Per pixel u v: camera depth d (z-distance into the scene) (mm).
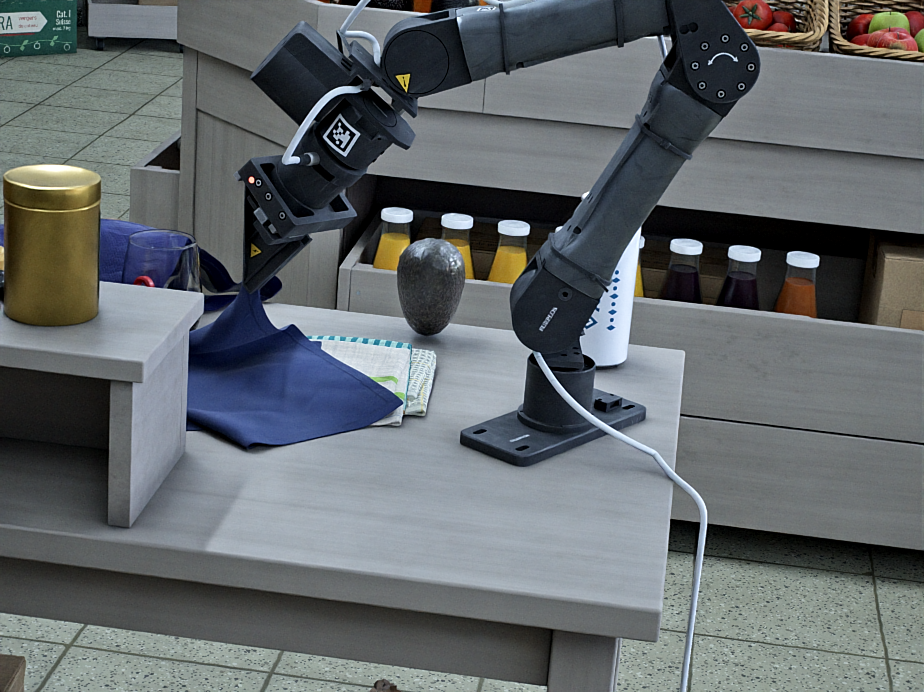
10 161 5452
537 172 3245
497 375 1902
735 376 3204
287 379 1794
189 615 1559
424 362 1877
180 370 1617
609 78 3167
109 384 1637
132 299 1596
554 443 1719
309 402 1771
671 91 1647
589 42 1638
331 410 1765
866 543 3458
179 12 3552
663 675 2948
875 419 3195
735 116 3159
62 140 5717
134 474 1512
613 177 1682
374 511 1581
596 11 1627
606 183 1685
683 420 3240
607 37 1636
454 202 3622
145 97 6323
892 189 3174
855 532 3261
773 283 3561
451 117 3236
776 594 3238
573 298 1708
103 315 1554
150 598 1558
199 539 1507
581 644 1504
